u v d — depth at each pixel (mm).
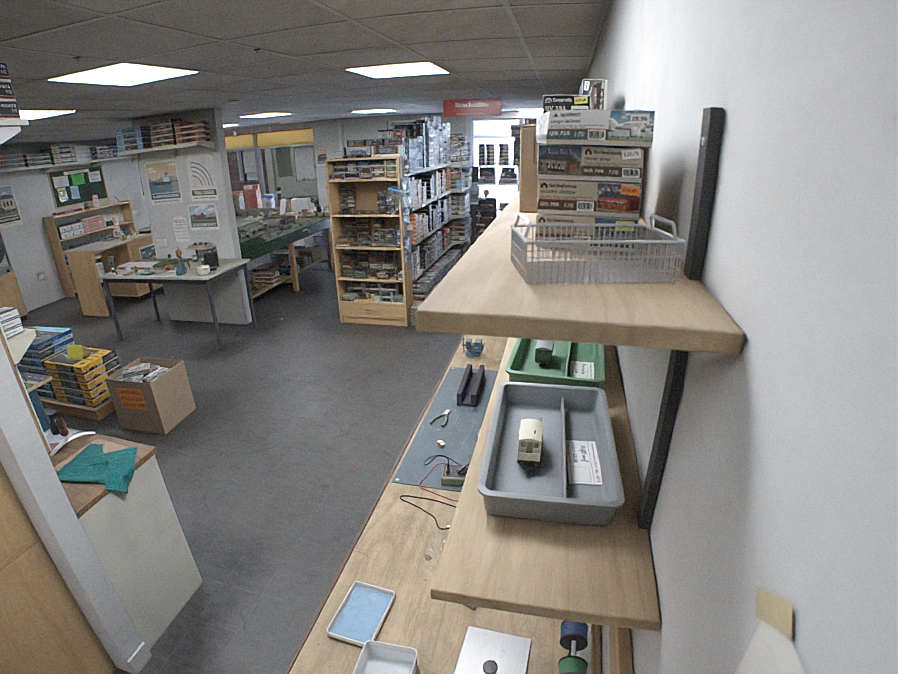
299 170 9533
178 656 1866
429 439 1889
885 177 177
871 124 185
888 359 172
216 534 2552
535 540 574
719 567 333
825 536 204
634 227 541
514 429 791
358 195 5167
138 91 2899
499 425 761
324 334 5234
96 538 1628
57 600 1536
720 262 396
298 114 6819
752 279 323
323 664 1043
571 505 569
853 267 199
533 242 416
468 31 1972
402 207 4875
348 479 3004
